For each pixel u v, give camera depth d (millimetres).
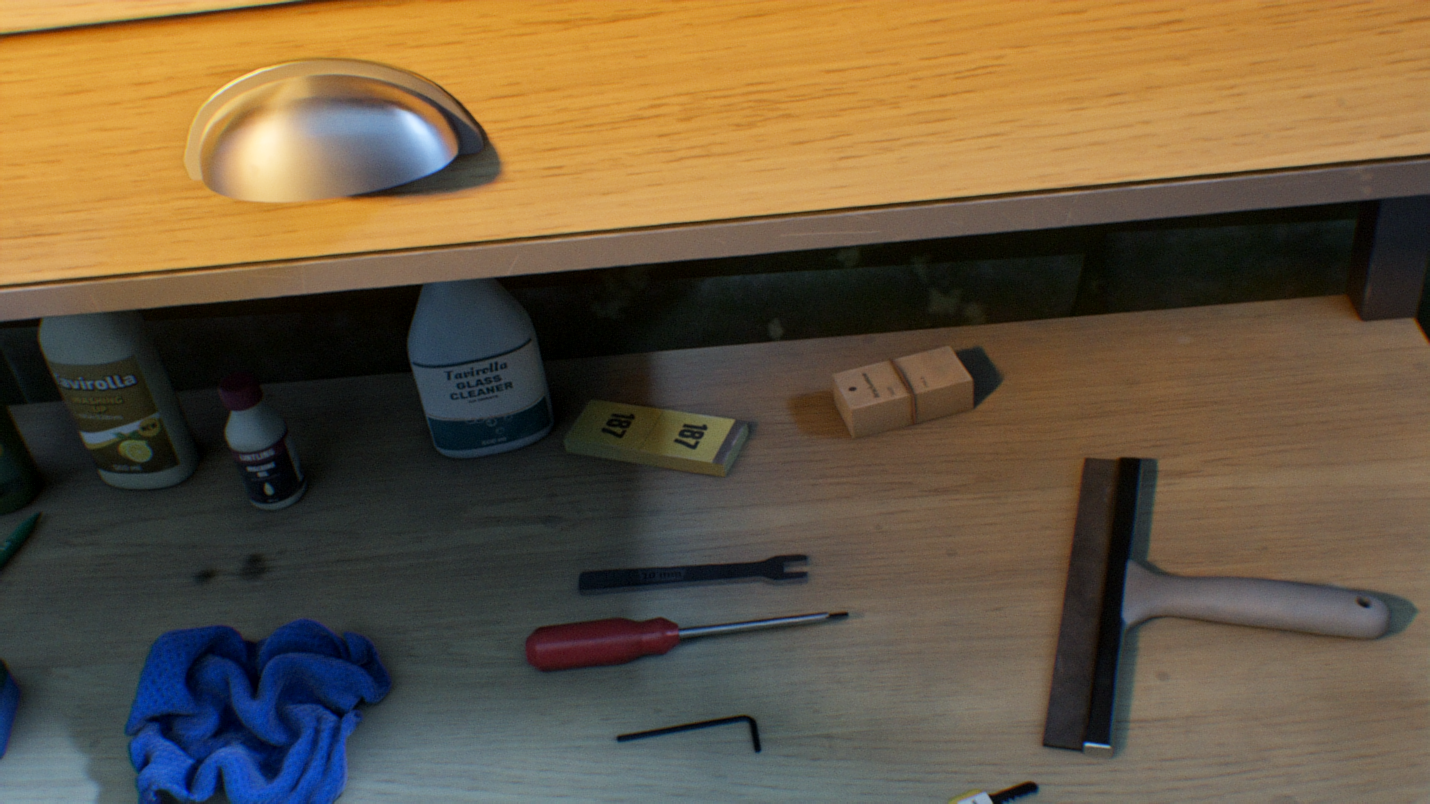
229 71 513
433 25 500
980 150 521
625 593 1016
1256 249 1206
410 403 1216
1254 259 1211
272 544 1101
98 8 464
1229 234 1202
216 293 569
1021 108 511
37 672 1027
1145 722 879
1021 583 978
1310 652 904
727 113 516
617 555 1046
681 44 501
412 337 1096
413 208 543
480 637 1000
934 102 511
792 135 520
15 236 555
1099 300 1248
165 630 1044
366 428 1197
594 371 1219
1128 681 904
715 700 933
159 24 503
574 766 906
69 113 524
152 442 1139
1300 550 970
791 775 881
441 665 985
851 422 1104
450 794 901
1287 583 917
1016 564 992
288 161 504
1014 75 504
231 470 1176
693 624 986
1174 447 1061
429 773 916
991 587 978
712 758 898
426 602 1033
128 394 1111
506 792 897
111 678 1013
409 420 1198
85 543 1129
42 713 996
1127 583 947
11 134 530
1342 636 905
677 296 1252
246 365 1308
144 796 901
